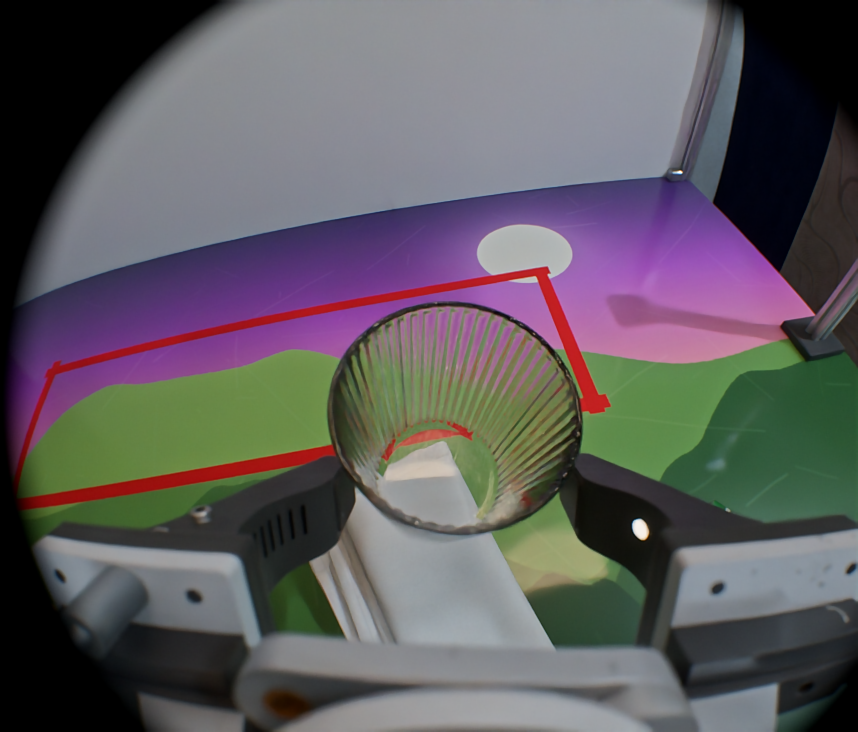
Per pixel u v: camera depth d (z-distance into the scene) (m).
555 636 0.314
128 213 0.565
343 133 0.555
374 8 0.436
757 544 0.065
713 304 0.514
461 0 0.446
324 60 0.474
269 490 0.106
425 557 0.300
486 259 0.582
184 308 0.558
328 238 0.631
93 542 0.061
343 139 0.562
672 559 0.065
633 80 0.559
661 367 0.459
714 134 1.230
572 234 0.608
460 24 0.470
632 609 0.321
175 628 0.061
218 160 0.543
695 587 0.063
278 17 0.418
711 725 0.052
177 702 0.053
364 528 0.298
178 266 0.619
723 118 1.186
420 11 0.449
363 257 0.598
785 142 0.821
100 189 0.520
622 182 0.693
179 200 0.573
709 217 0.628
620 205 0.651
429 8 0.448
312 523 0.110
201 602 0.060
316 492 0.110
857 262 0.377
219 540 0.065
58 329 0.557
